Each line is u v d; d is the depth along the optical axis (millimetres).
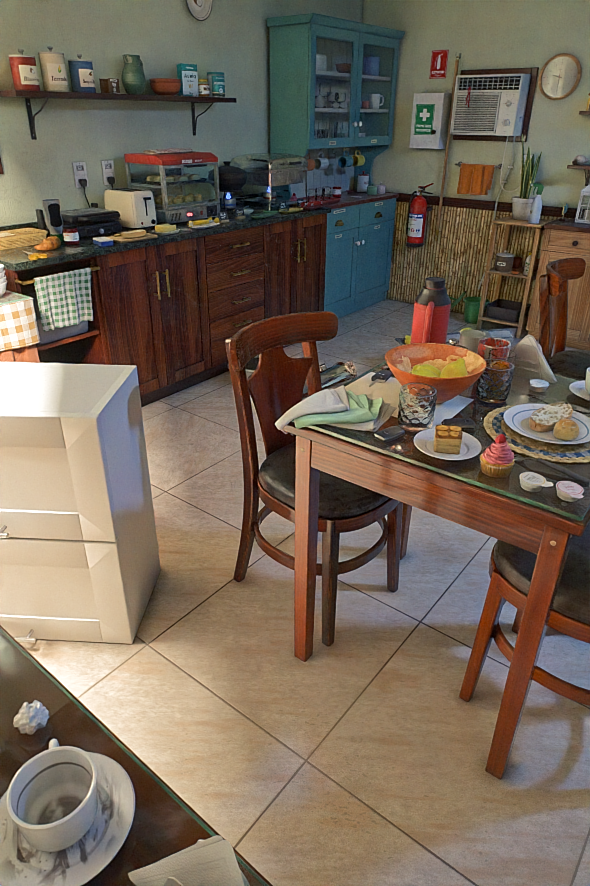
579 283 3999
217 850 500
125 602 1759
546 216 4283
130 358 3082
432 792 1443
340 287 4641
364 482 1383
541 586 1197
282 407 1916
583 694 1383
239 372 1722
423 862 1308
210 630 1890
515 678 1323
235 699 1668
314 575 1658
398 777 1475
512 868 1298
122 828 590
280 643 1846
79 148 3137
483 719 1619
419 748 1543
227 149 3918
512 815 1397
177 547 2251
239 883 489
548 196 4232
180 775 1475
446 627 1909
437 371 1497
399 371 1414
